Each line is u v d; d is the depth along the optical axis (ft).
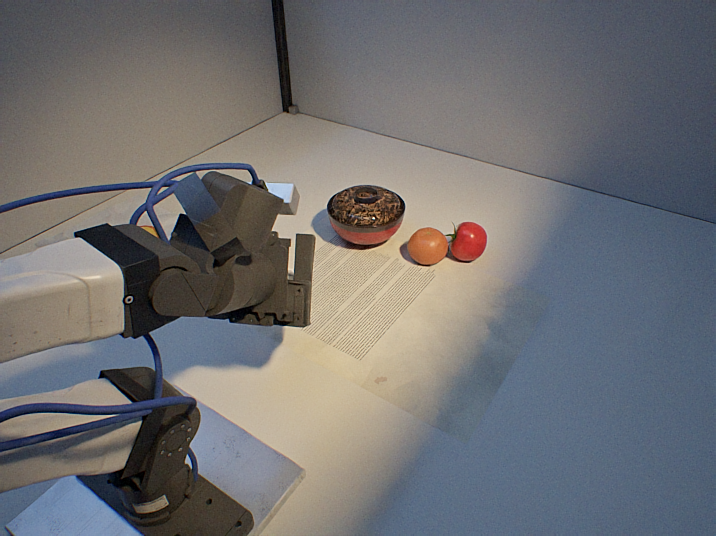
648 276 2.673
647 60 2.812
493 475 1.819
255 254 1.701
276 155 3.784
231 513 1.638
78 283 1.085
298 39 4.020
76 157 3.040
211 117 3.793
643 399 2.069
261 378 2.164
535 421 1.992
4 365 2.228
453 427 1.972
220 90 3.778
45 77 2.749
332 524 1.689
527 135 3.407
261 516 1.663
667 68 2.781
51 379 2.166
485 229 3.018
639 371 2.182
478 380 2.148
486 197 3.301
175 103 3.490
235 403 2.066
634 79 2.894
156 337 2.353
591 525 1.681
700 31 2.620
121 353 2.278
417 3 3.350
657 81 2.838
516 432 1.954
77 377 2.174
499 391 2.104
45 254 1.127
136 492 1.505
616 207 3.199
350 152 3.816
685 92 2.793
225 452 1.843
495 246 2.886
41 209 2.971
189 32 3.394
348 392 2.105
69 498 1.714
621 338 2.331
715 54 2.635
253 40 3.881
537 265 2.750
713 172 2.920
